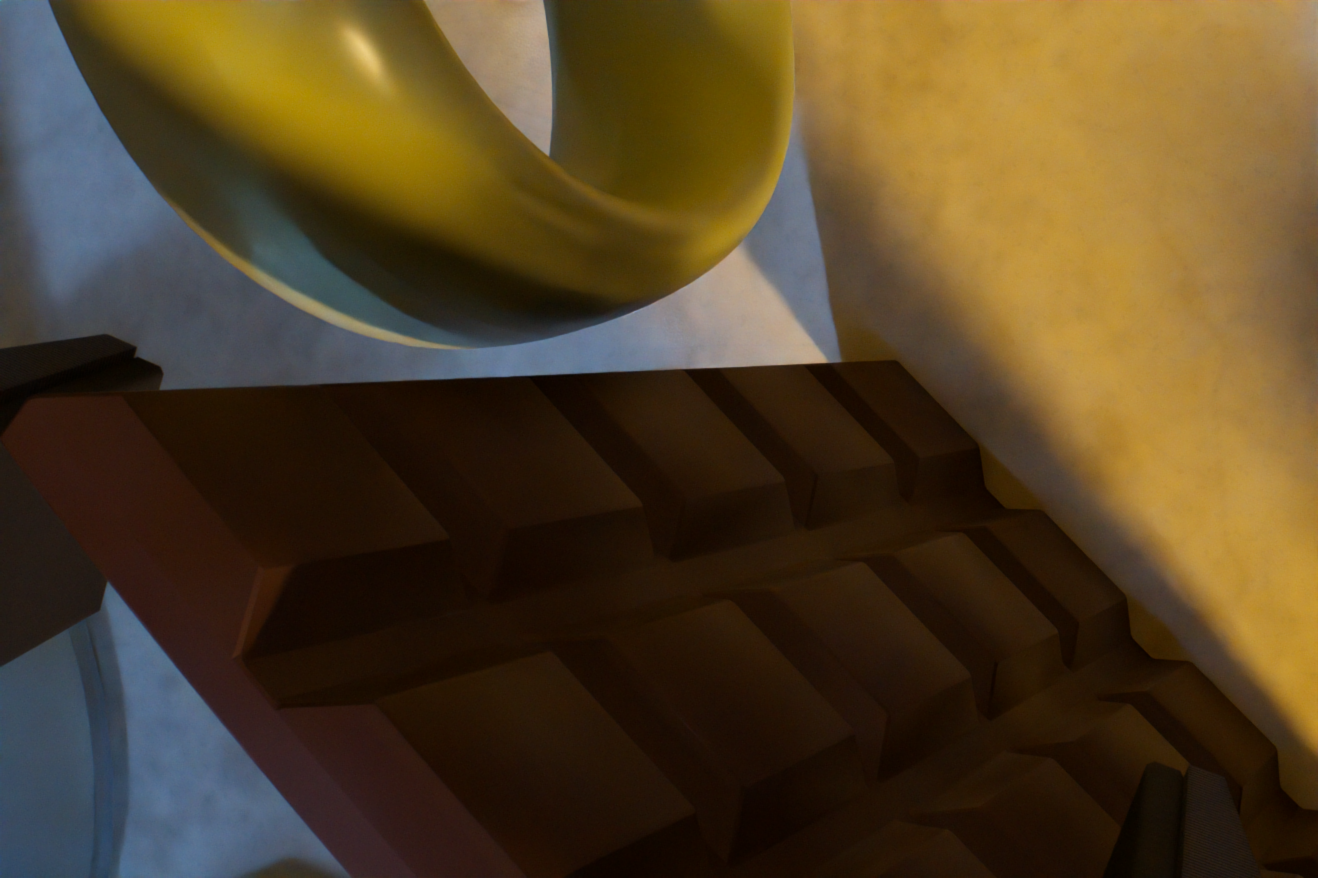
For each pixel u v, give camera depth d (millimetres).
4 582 110
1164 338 216
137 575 101
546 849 102
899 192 220
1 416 106
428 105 129
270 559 103
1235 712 209
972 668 170
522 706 111
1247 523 214
